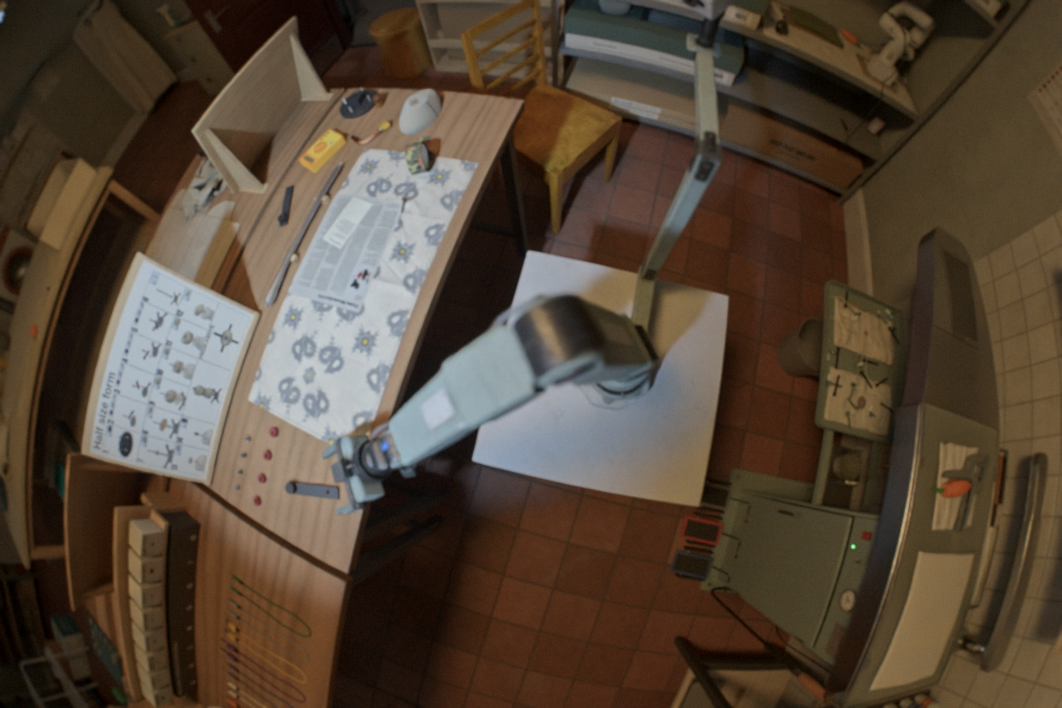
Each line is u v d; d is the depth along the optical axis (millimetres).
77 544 316
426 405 420
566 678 1228
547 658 1254
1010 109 561
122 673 382
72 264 885
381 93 915
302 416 677
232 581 570
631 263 1699
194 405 598
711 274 1691
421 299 744
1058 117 341
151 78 1870
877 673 432
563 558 1376
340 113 883
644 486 818
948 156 965
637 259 1705
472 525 1405
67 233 835
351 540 618
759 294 1670
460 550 1377
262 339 720
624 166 1845
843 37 1190
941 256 689
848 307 1104
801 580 826
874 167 1460
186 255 780
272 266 767
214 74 1839
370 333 724
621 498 1439
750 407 1534
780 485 1423
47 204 834
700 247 1727
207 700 446
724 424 1516
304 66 786
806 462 1467
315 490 633
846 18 1147
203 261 773
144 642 337
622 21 1322
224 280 760
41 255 824
